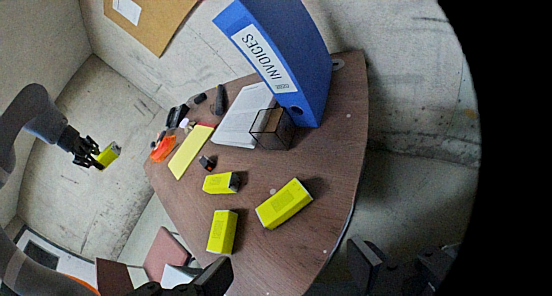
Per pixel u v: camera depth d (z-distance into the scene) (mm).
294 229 237
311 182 266
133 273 1634
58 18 559
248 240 287
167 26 718
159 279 683
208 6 525
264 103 487
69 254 1553
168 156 914
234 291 225
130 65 1570
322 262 165
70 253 1580
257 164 398
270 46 210
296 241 220
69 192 1766
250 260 254
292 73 235
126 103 2211
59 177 1656
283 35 214
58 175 1644
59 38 784
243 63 789
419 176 337
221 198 418
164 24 709
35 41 479
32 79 741
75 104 1727
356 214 584
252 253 262
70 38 963
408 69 210
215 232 315
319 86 304
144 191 2538
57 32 690
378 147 619
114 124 2148
